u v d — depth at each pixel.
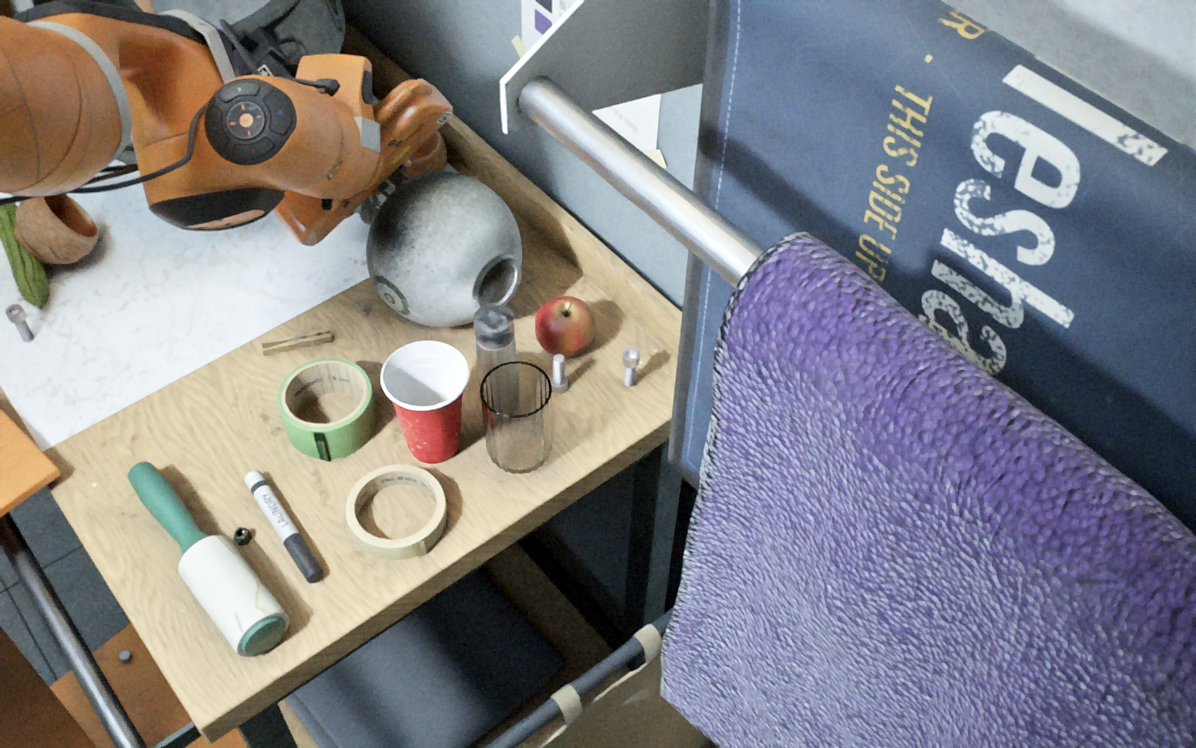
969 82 0.574
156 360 1.239
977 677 0.565
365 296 1.299
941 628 0.575
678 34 0.742
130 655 1.959
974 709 0.575
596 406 1.206
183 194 0.977
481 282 1.166
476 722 1.646
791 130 0.687
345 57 1.074
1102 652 0.483
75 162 0.773
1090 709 0.503
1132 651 0.470
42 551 2.104
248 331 1.265
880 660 0.635
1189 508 0.594
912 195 0.637
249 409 1.200
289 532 1.091
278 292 1.300
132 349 1.248
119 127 0.811
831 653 0.672
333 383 1.202
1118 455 0.615
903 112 0.610
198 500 1.132
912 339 0.534
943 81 0.583
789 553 0.653
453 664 1.706
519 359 1.244
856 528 0.581
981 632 0.549
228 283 1.308
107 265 1.325
